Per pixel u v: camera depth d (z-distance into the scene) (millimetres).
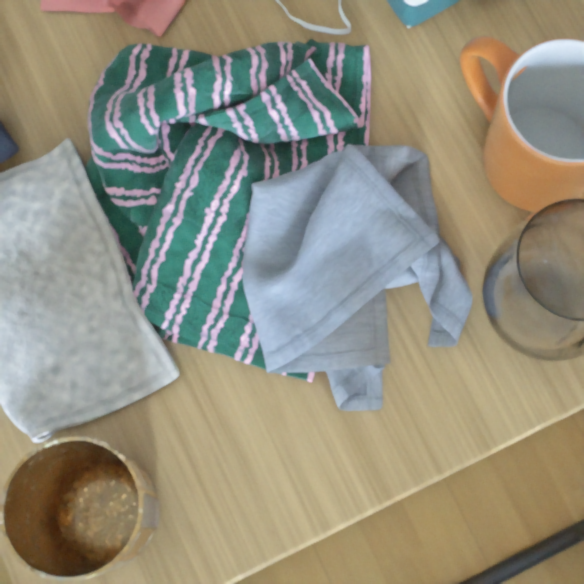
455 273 655
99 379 650
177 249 643
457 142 697
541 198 653
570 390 658
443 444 649
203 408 653
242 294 653
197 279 646
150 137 638
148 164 674
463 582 1329
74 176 669
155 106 628
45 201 668
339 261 658
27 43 711
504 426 652
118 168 657
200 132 656
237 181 650
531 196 654
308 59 678
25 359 647
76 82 704
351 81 695
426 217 671
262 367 653
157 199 652
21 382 647
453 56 711
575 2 722
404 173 690
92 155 680
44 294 659
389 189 668
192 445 648
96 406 646
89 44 711
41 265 666
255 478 643
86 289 665
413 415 653
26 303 653
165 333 652
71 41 711
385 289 672
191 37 713
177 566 631
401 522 1362
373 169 668
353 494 642
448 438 650
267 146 681
